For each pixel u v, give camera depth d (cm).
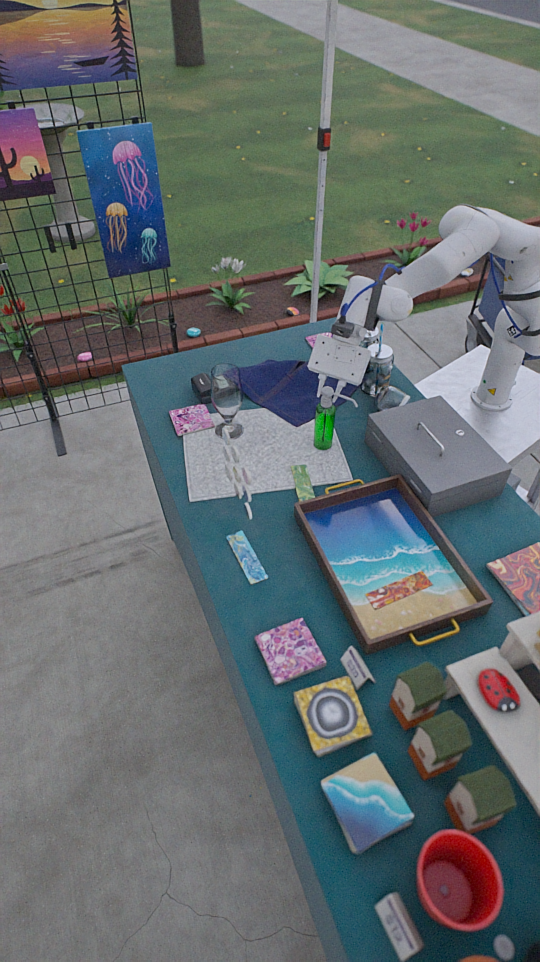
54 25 177.0
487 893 80.5
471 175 481.8
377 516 133.3
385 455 143.1
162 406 163.0
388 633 108.9
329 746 96.5
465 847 83.4
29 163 197.6
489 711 95.4
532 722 94.2
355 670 106.6
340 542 128.2
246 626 115.2
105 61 187.0
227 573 123.9
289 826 104.9
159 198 220.1
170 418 159.4
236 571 124.3
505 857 88.5
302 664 107.9
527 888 86.0
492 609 117.4
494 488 135.5
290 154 522.7
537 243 138.4
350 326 127.0
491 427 176.1
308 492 139.2
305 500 132.1
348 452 149.4
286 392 166.1
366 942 81.8
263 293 347.3
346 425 156.7
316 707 100.8
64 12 176.0
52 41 179.2
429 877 86.2
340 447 150.1
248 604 118.6
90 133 198.4
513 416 179.5
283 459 147.3
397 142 541.0
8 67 179.5
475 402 183.5
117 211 217.7
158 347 303.9
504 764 97.4
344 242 401.0
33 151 195.8
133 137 203.8
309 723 98.9
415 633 111.3
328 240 403.4
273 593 120.4
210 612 133.8
